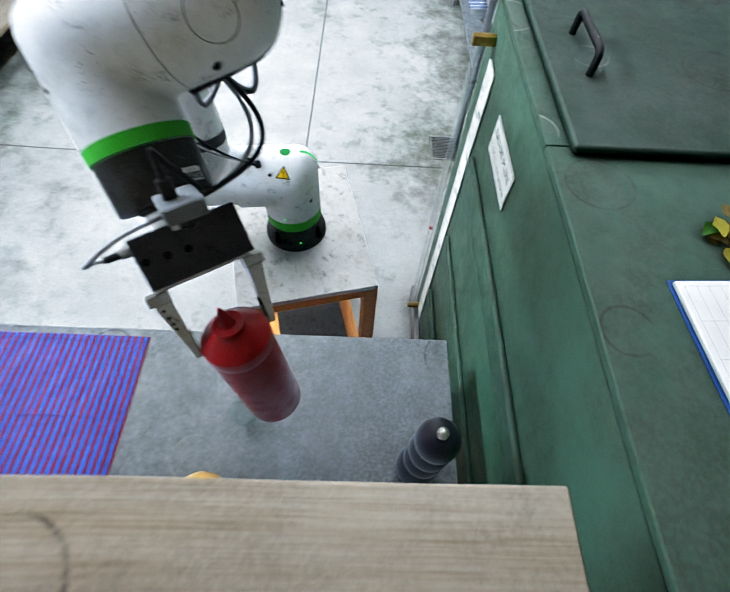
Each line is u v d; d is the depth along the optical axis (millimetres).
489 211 831
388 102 2607
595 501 433
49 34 341
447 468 727
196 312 1805
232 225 442
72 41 341
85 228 1997
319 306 1564
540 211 594
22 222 1994
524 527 298
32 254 1907
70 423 729
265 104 2534
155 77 367
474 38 819
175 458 711
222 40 351
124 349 802
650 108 612
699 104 622
